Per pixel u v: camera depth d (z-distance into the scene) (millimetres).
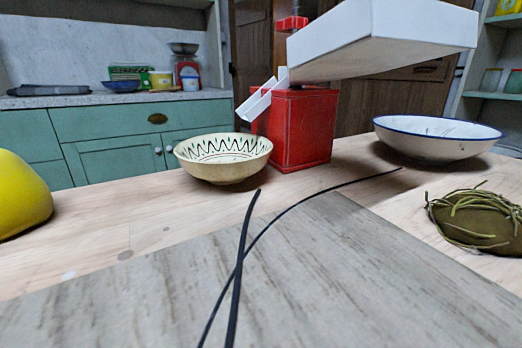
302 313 148
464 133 430
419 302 156
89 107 1100
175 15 1475
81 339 133
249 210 250
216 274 176
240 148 378
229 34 1674
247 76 3761
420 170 368
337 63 224
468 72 1183
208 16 1489
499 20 1051
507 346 131
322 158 380
